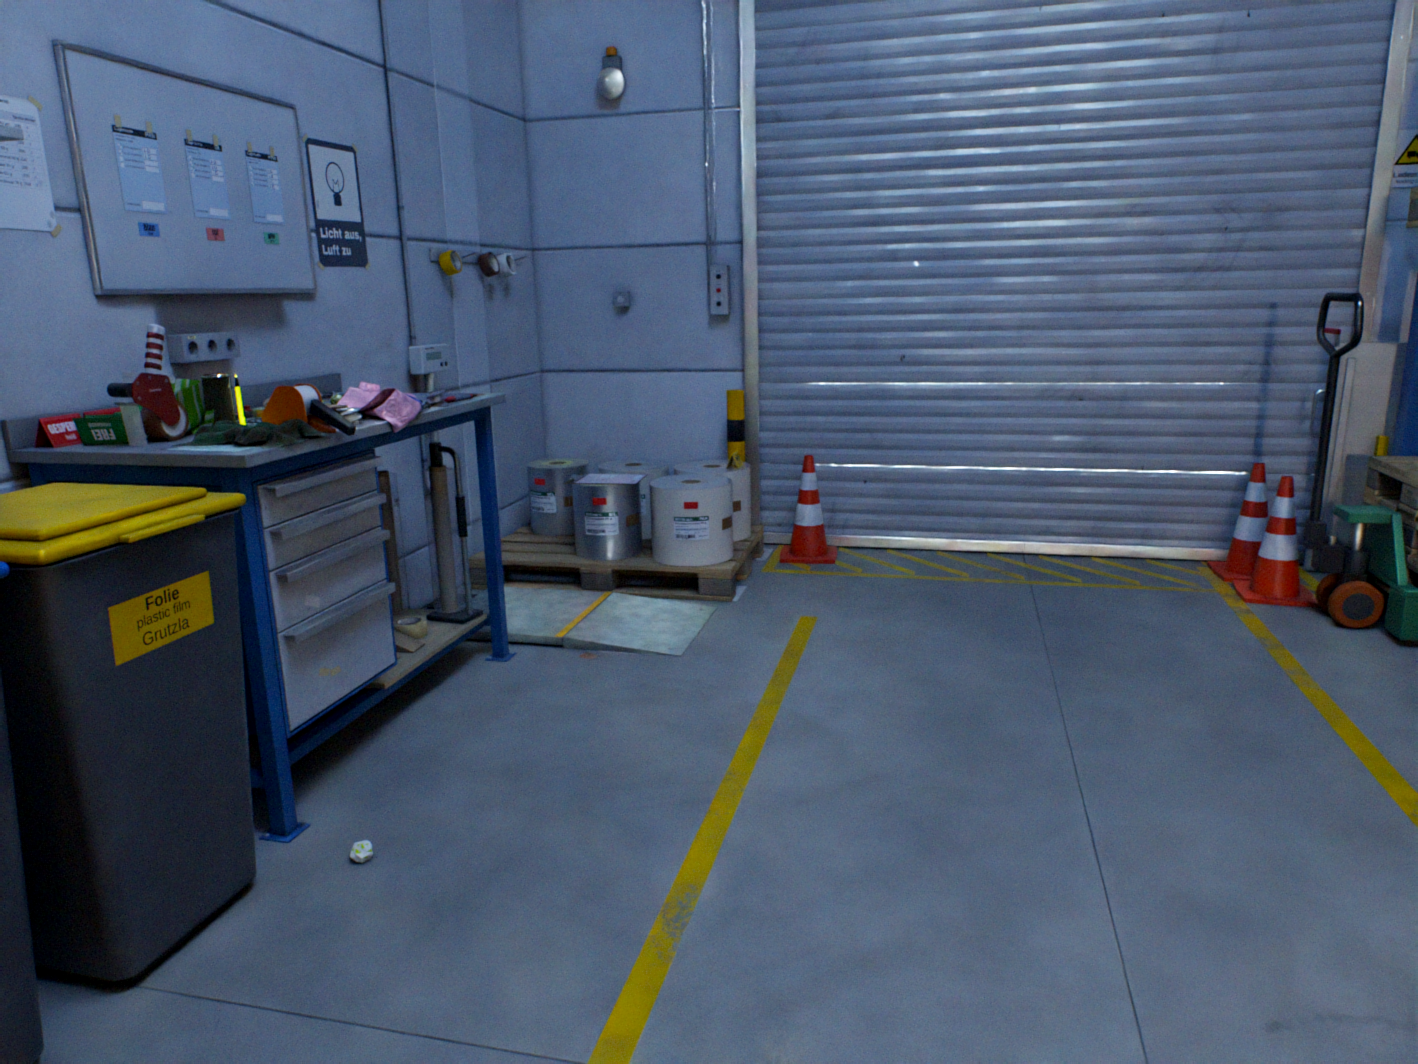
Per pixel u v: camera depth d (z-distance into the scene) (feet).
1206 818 7.810
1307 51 13.303
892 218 14.994
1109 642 11.682
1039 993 5.924
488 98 14.886
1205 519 14.843
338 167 11.357
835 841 7.604
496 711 10.131
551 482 15.311
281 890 7.134
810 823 7.869
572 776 8.726
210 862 6.647
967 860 7.313
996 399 15.206
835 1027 5.688
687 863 7.351
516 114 15.836
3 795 5.110
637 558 14.068
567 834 7.789
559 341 16.921
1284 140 13.571
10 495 6.374
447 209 13.814
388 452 12.583
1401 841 7.430
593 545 13.984
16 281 7.530
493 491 11.144
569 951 6.400
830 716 9.832
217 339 9.365
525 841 7.703
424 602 13.581
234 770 6.797
